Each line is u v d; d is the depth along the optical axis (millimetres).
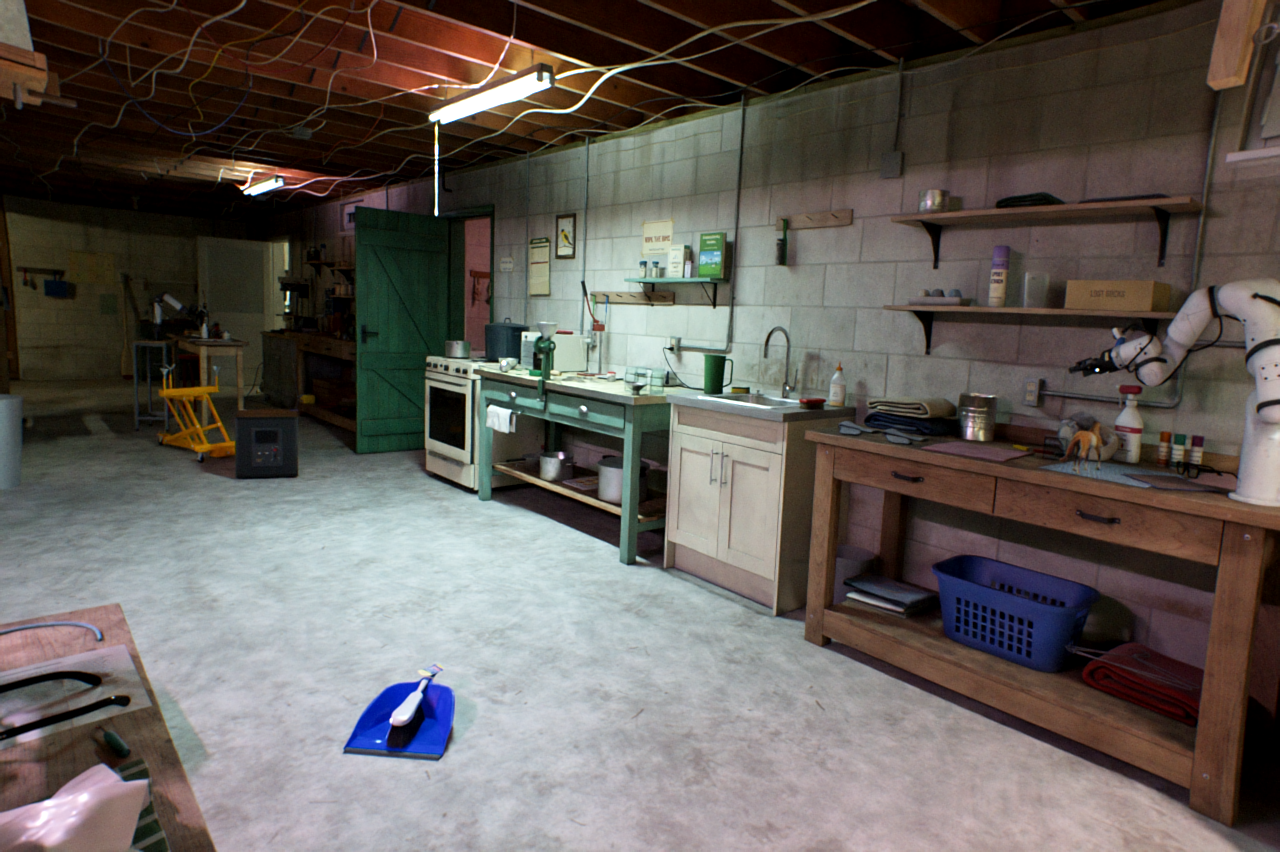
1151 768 2301
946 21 3042
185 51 4000
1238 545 2112
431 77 4512
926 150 3463
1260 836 2164
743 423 3648
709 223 4517
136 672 1104
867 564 3540
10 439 5025
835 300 3866
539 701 2664
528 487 5859
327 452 6831
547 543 4464
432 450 5961
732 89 4493
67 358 11129
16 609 3188
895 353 3626
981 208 3286
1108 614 2967
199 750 2263
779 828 2063
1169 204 2575
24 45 1811
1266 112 2577
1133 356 2492
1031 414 3162
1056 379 3081
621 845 1965
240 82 4543
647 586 3835
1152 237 2795
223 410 8971
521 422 5755
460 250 7240
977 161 3286
